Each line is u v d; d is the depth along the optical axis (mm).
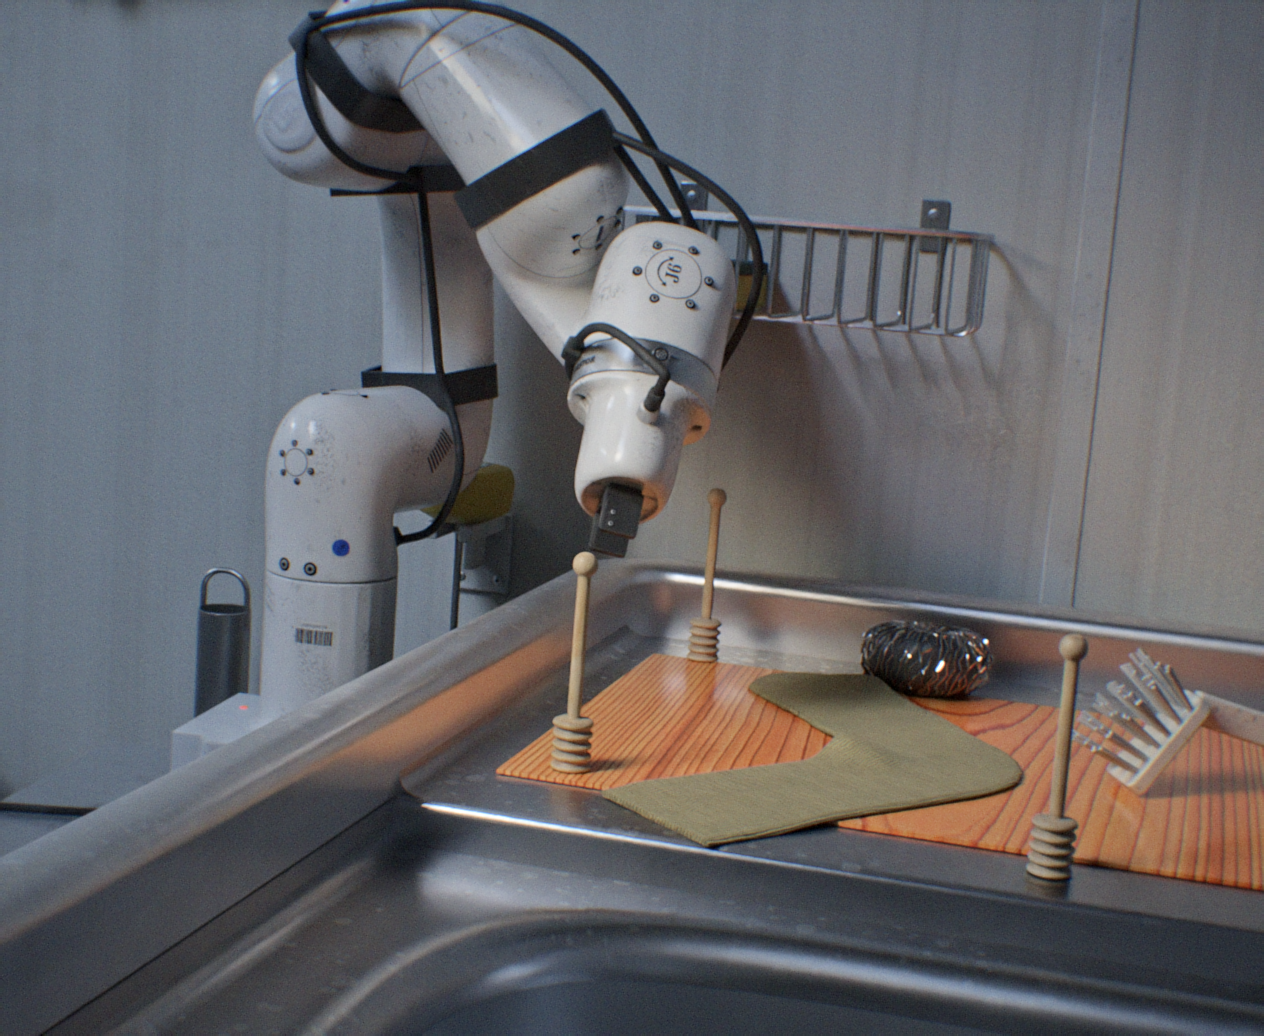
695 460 1363
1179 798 1008
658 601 1313
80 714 1527
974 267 1293
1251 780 1053
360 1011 741
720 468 1359
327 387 1432
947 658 1177
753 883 880
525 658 1095
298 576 1154
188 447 1470
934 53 1282
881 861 880
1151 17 1242
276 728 840
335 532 1147
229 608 1423
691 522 1370
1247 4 1225
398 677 949
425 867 896
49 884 644
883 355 1318
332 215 1413
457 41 1073
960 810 959
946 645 1175
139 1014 699
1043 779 1026
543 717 1087
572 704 972
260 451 1454
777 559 1356
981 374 1301
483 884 879
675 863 889
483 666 1028
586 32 1344
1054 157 1270
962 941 852
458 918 835
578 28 1345
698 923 855
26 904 628
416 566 1431
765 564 1359
